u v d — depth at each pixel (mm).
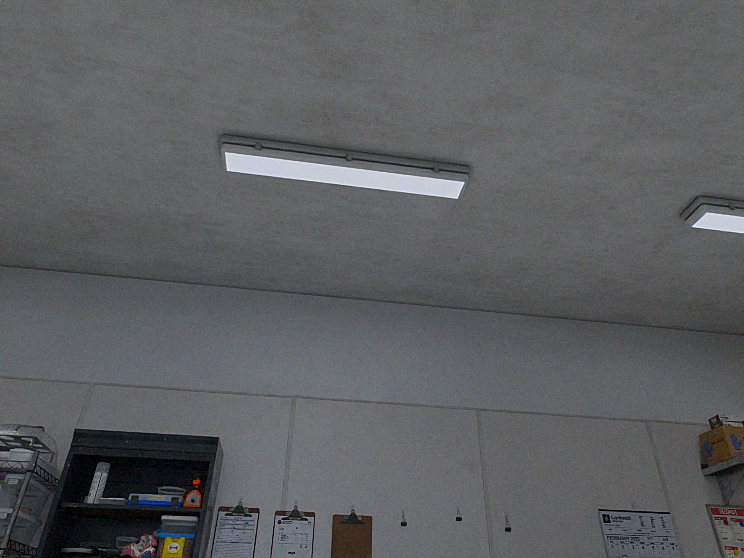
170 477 3032
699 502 3483
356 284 3735
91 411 3184
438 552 3070
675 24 2119
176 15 2113
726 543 3352
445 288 3764
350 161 2657
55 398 3192
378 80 2351
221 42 2208
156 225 3215
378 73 2321
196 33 2176
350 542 3013
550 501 3331
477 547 3118
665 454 3629
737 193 2922
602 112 2480
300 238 3304
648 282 3669
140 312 3578
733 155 2692
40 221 3196
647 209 3041
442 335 3855
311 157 2630
